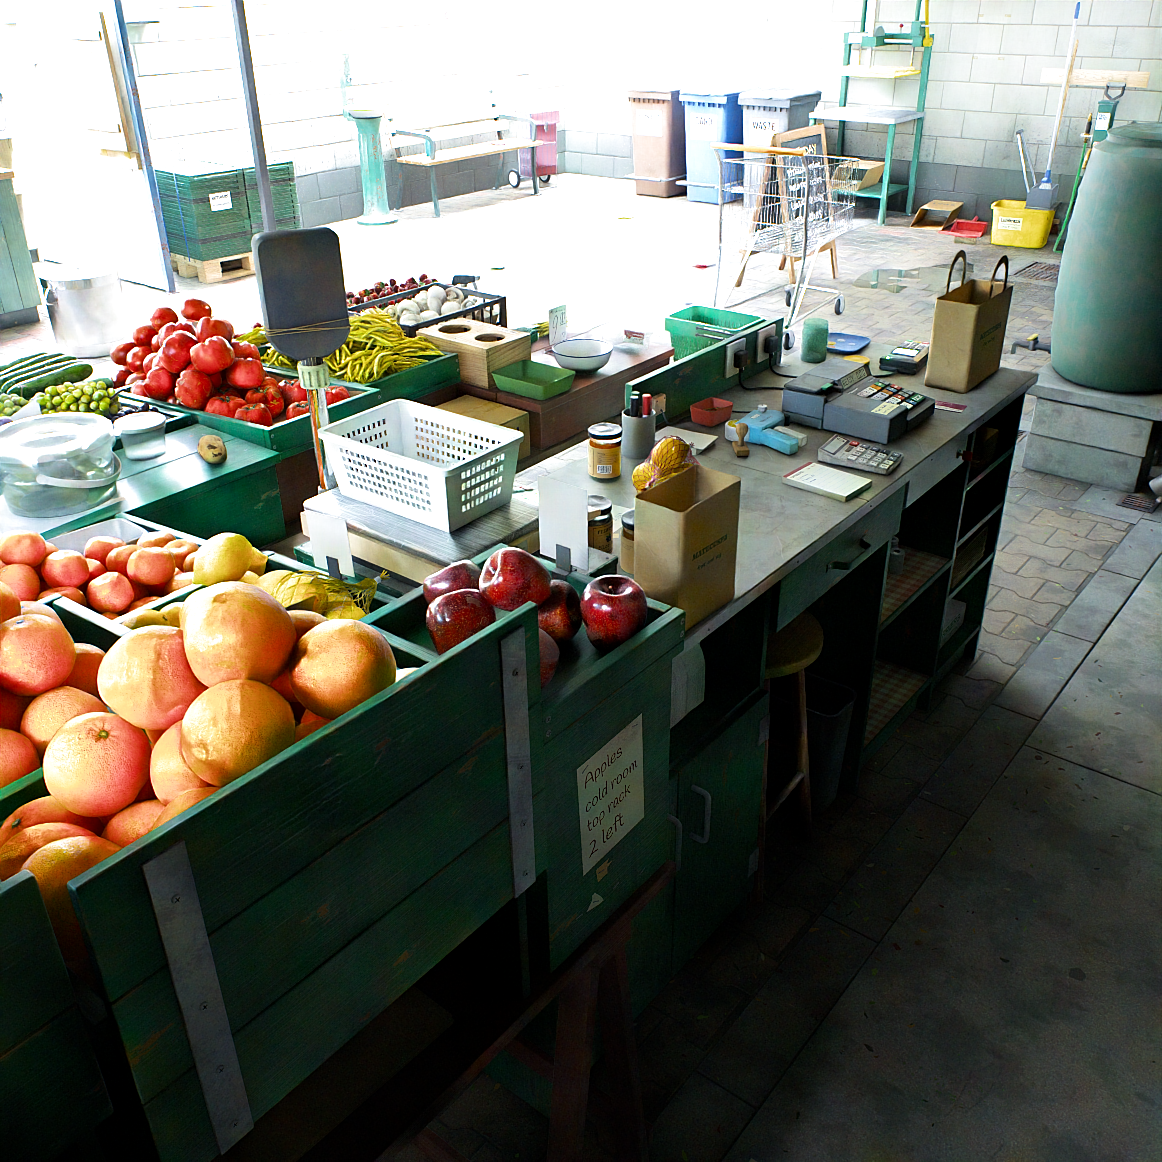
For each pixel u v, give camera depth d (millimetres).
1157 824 2682
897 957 2335
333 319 1681
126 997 763
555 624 1243
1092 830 2666
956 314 2703
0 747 1034
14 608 1211
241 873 814
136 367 3040
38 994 704
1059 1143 1964
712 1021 2200
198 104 7929
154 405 2639
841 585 2572
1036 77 8224
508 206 9678
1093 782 2821
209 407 2539
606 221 9063
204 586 1544
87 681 1159
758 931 2403
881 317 6523
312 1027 932
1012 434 2984
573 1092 1496
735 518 1810
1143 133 3933
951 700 3142
